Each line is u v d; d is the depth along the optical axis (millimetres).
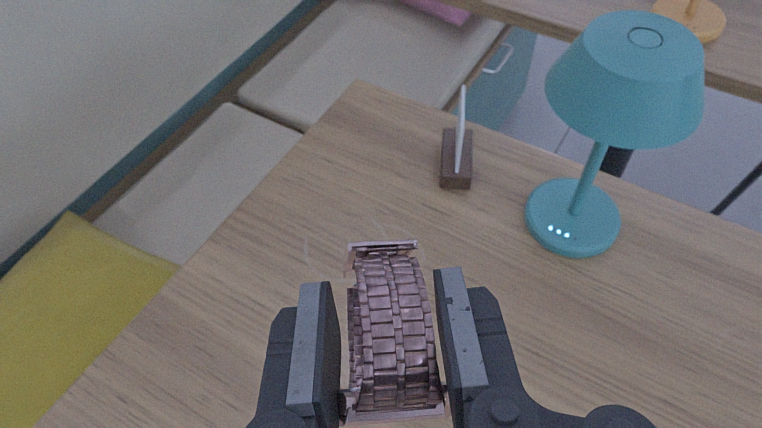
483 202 582
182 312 515
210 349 493
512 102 1687
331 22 1237
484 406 103
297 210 582
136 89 933
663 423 447
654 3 780
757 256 536
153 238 906
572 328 497
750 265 531
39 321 704
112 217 933
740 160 1578
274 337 129
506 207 578
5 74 746
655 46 389
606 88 388
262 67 1158
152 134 1059
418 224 568
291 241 559
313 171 613
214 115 1072
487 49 1233
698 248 543
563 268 533
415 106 669
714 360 477
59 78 812
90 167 910
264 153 1011
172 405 465
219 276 537
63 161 865
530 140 1642
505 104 1614
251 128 1049
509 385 112
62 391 654
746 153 1593
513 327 499
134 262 776
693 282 521
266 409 114
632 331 494
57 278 745
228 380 477
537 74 1813
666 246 545
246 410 461
